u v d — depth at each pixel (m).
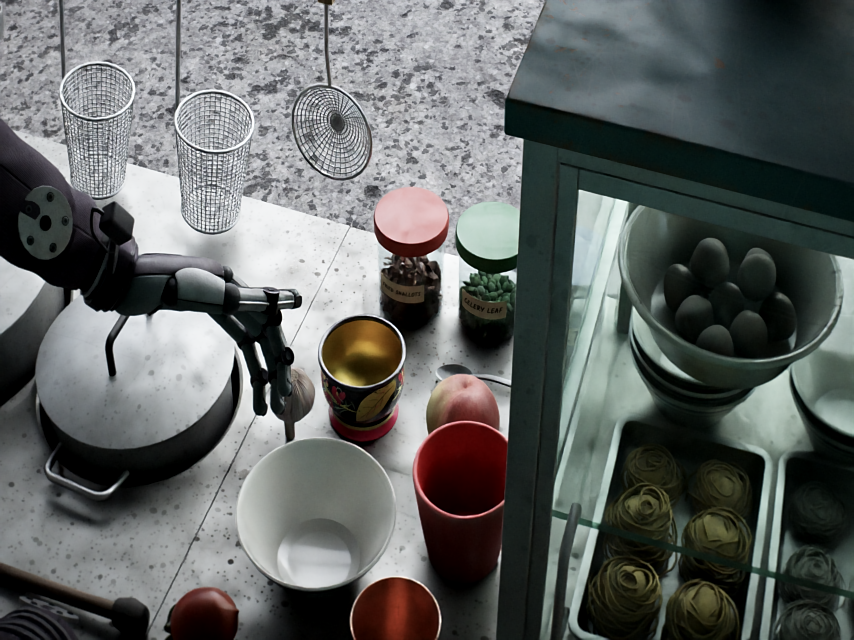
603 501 1.240
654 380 1.305
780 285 1.044
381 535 1.192
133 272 1.048
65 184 0.964
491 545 1.187
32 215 0.931
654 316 1.025
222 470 1.322
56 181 0.953
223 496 1.296
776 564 1.174
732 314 0.991
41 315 1.433
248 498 1.211
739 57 0.733
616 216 1.135
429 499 1.240
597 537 1.211
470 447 1.242
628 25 0.758
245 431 1.362
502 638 0.927
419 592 1.117
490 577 1.221
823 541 1.220
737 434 1.347
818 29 0.757
